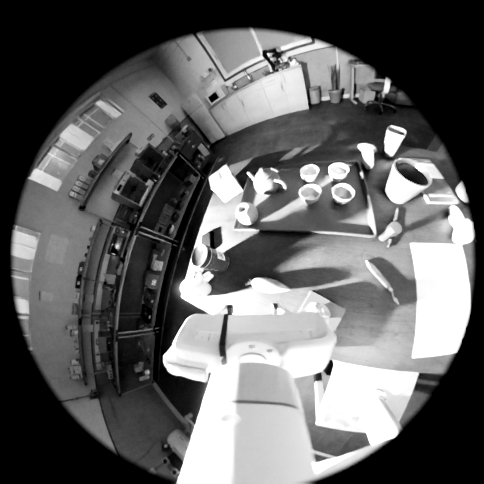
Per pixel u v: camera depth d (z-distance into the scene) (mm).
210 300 419
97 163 861
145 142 1476
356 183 260
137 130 1250
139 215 1402
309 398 605
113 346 1047
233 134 2394
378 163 226
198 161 2342
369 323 186
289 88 1108
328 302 223
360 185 253
